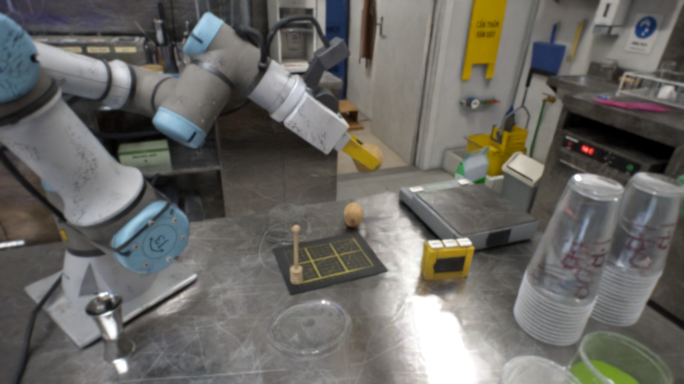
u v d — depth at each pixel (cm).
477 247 76.6
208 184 262.2
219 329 57.7
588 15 252.8
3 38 31.8
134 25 210.3
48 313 58.0
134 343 55.1
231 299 63.1
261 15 229.3
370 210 89.5
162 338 56.0
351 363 53.4
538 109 297.9
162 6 197.0
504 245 79.3
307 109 54.0
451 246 66.9
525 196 246.2
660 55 218.0
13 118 34.5
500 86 313.0
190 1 214.2
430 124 304.3
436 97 295.3
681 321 184.9
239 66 51.2
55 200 52.4
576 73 265.3
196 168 196.4
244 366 52.4
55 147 38.3
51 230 184.6
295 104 54.7
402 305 63.4
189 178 255.9
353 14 443.0
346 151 59.8
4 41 31.9
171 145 221.5
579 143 196.5
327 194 229.1
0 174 167.5
